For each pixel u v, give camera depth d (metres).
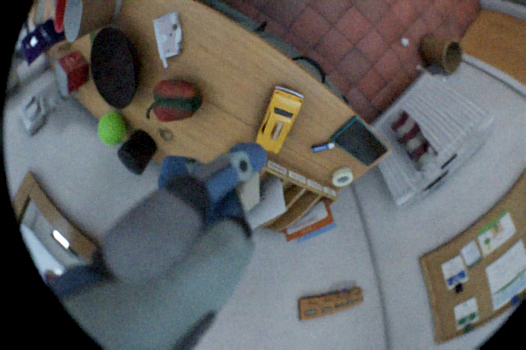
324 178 0.428
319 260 0.527
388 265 0.597
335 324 0.304
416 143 0.670
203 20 0.200
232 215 0.059
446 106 0.650
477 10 0.530
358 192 1.081
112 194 0.241
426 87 0.822
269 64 0.253
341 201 0.931
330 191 0.427
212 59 0.241
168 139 0.328
